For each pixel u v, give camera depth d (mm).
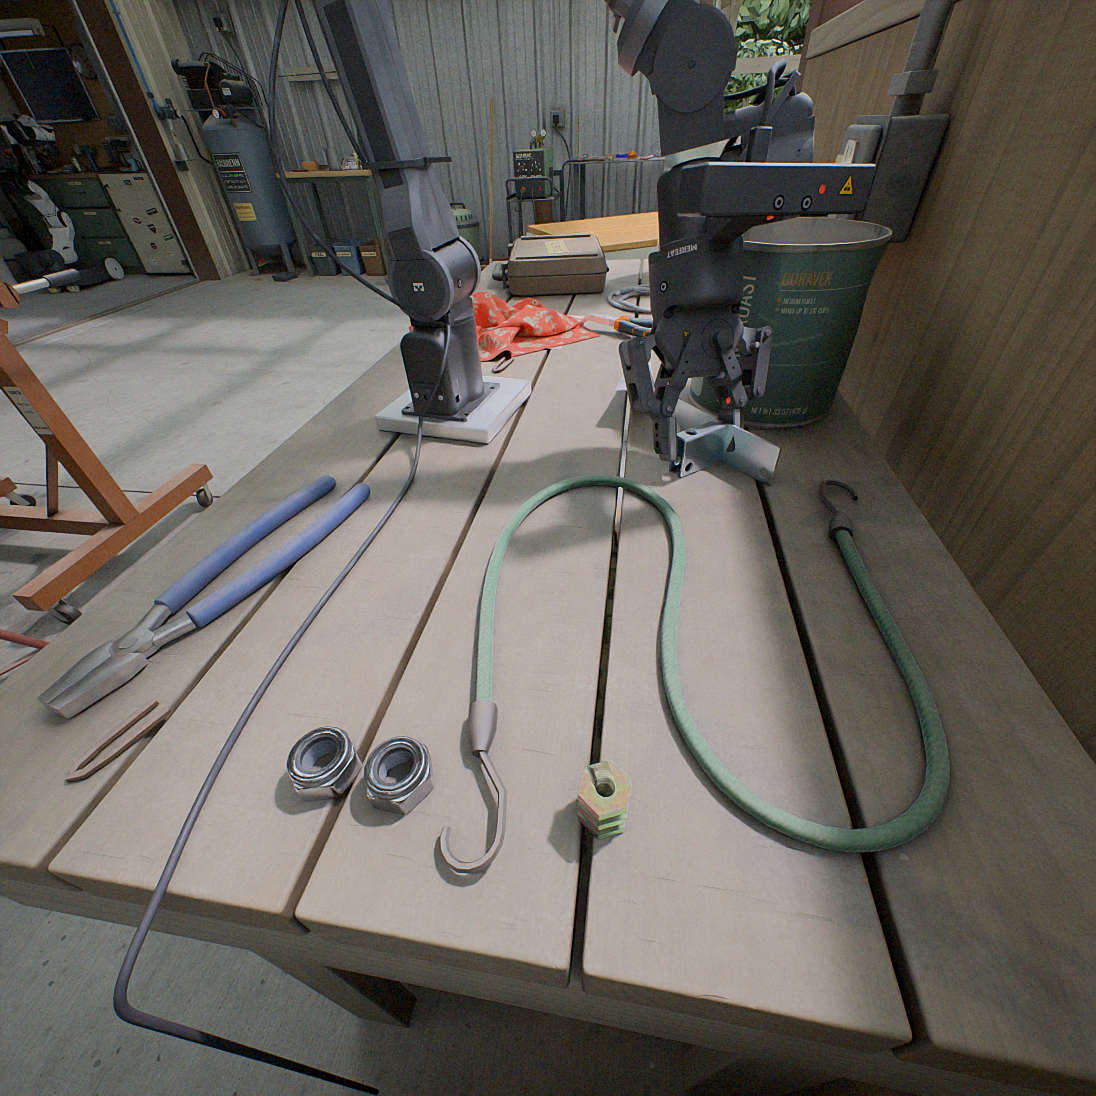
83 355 3515
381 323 3857
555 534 400
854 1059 224
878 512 406
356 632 329
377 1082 771
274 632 332
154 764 265
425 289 464
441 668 305
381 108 399
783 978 190
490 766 246
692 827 231
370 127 409
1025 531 347
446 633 326
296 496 431
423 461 498
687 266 388
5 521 1747
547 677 297
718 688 286
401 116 408
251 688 299
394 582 365
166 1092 774
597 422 548
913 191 504
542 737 268
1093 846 220
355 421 573
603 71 4374
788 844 224
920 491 473
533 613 336
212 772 255
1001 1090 214
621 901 210
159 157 4623
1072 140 335
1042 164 358
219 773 260
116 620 346
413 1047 798
